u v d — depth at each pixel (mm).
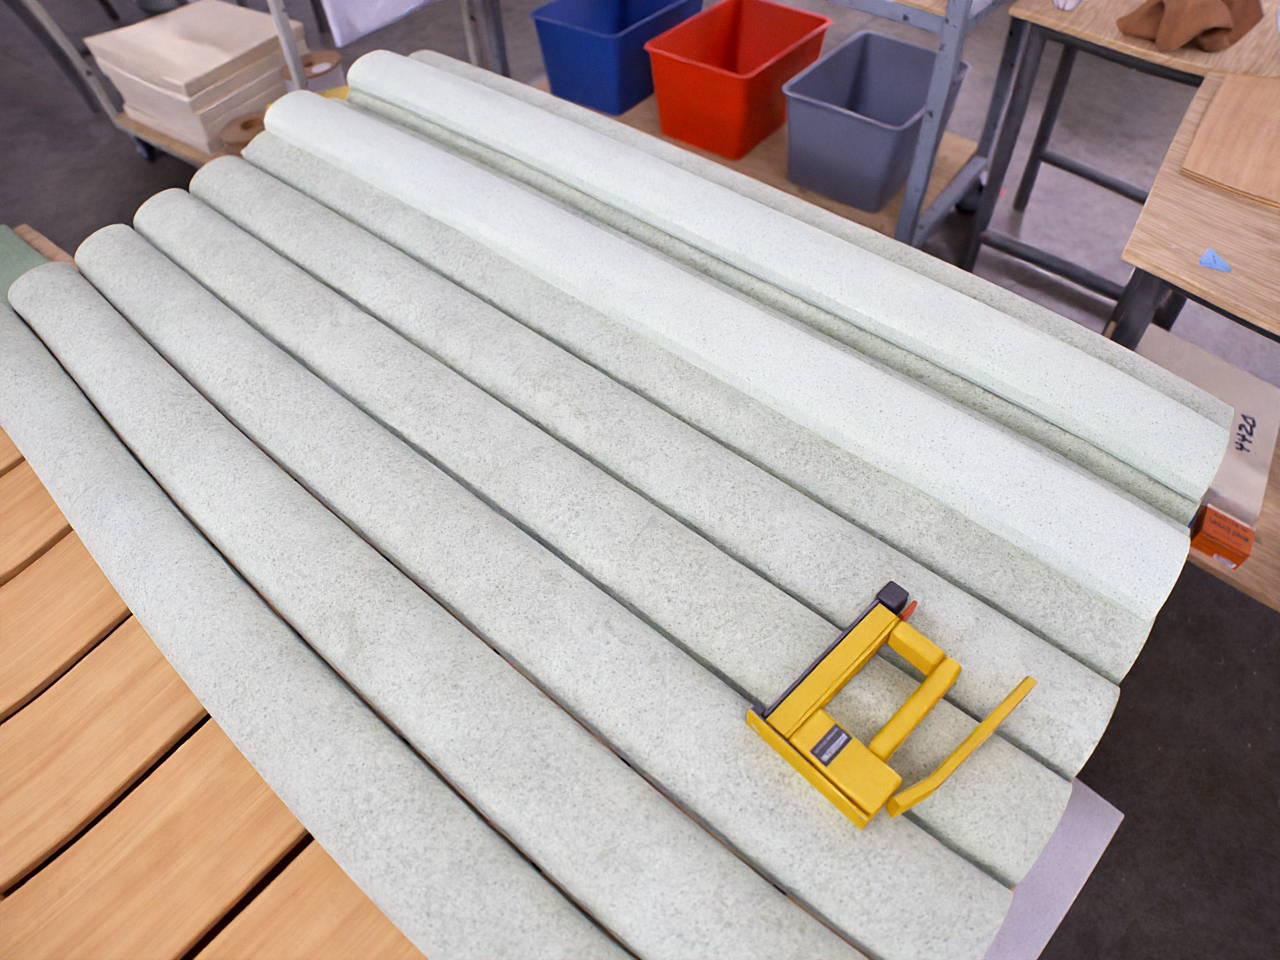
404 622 641
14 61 3214
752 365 768
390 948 528
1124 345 1114
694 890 517
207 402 819
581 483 723
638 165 967
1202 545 1330
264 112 2259
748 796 555
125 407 799
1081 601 640
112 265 951
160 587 663
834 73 2050
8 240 1320
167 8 3608
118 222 2451
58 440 769
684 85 2052
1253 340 2013
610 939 520
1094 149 2591
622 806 553
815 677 585
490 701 599
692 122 2132
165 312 885
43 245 1353
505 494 729
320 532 698
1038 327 838
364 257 929
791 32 2229
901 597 619
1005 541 676
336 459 746
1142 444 707
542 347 836
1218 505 1376
